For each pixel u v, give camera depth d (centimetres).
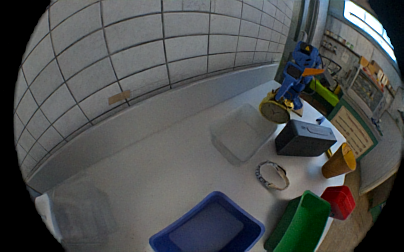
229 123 27.8
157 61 17.8
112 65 12.7
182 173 18.7
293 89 26.9
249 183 17.6
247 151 22.5
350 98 59.5
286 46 53.7
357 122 54.9
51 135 6.4
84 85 10.5
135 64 15.5
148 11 10.6
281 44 39.3
